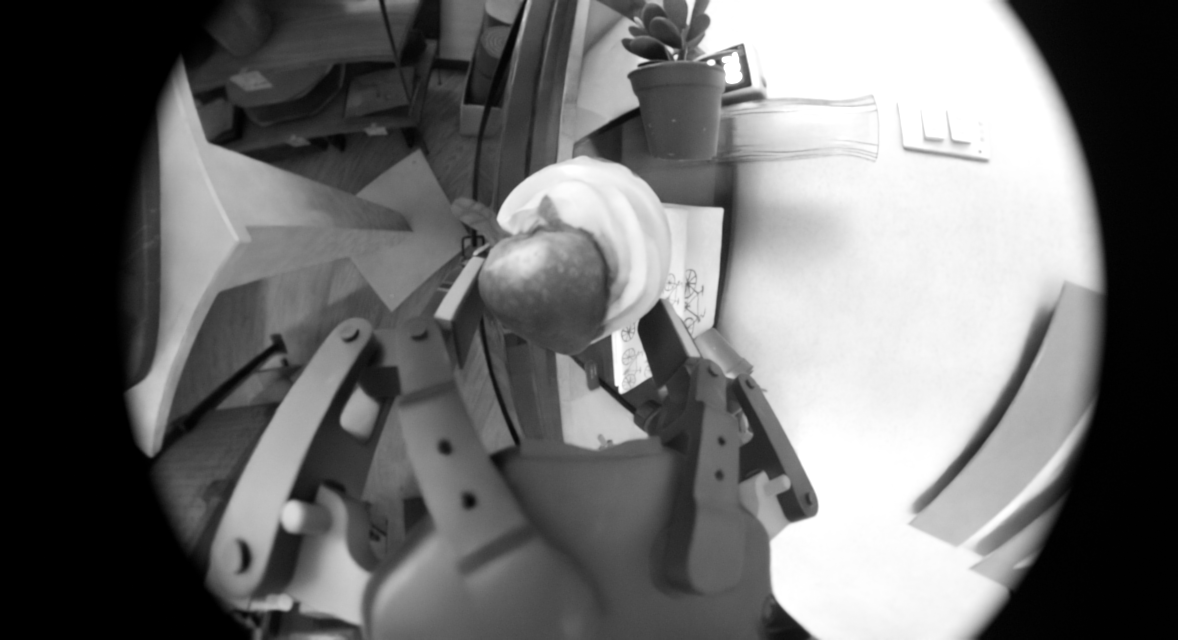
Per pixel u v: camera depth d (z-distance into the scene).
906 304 0.128
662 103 0.123
